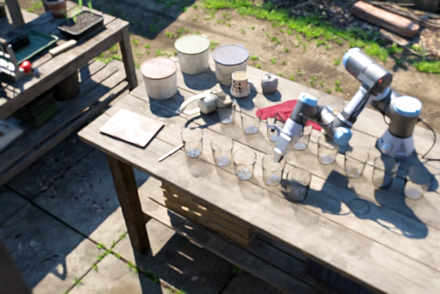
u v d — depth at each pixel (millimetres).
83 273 2358
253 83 2137
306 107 1610
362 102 1569
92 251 2448
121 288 2297
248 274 2337
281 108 2003
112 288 2298
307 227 1574
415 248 1509
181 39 2186
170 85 2033
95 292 2284
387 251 1503
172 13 4186
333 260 1484
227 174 1749
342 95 3321
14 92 2389
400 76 3467
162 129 1931
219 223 2157
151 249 2451
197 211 2196
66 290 2294
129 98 2078
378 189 1685
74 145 3010
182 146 1856
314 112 1635
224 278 2324
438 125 3081
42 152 2693
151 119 1957
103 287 2302
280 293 2261
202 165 1784
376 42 3792
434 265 1465
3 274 675
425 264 1470
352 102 1587
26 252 2451
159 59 2075
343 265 1471
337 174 1739
